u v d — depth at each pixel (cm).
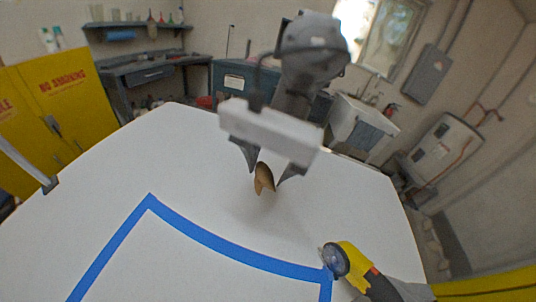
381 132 78.1
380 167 154.7
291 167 13.5
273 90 95.6
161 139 40.5
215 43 136.0
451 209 59.7
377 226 27.6
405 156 120.5
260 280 17.8
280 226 26.7
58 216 12.3
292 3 86.2
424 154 87.3
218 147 42.7
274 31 110.1
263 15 101.8
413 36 58.0
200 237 22.0
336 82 120.9
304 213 29.8
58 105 32.3
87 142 56.1
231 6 102.1
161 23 88.6
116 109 100.3
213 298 14.2
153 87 137.1
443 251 49.7
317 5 80.2
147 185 27.3
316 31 7.4
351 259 15.4
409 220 91.6
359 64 95.7
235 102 11.1
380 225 27.8
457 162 55.8
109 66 66.1
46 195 13.1
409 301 8.4
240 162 39.5
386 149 137.9
